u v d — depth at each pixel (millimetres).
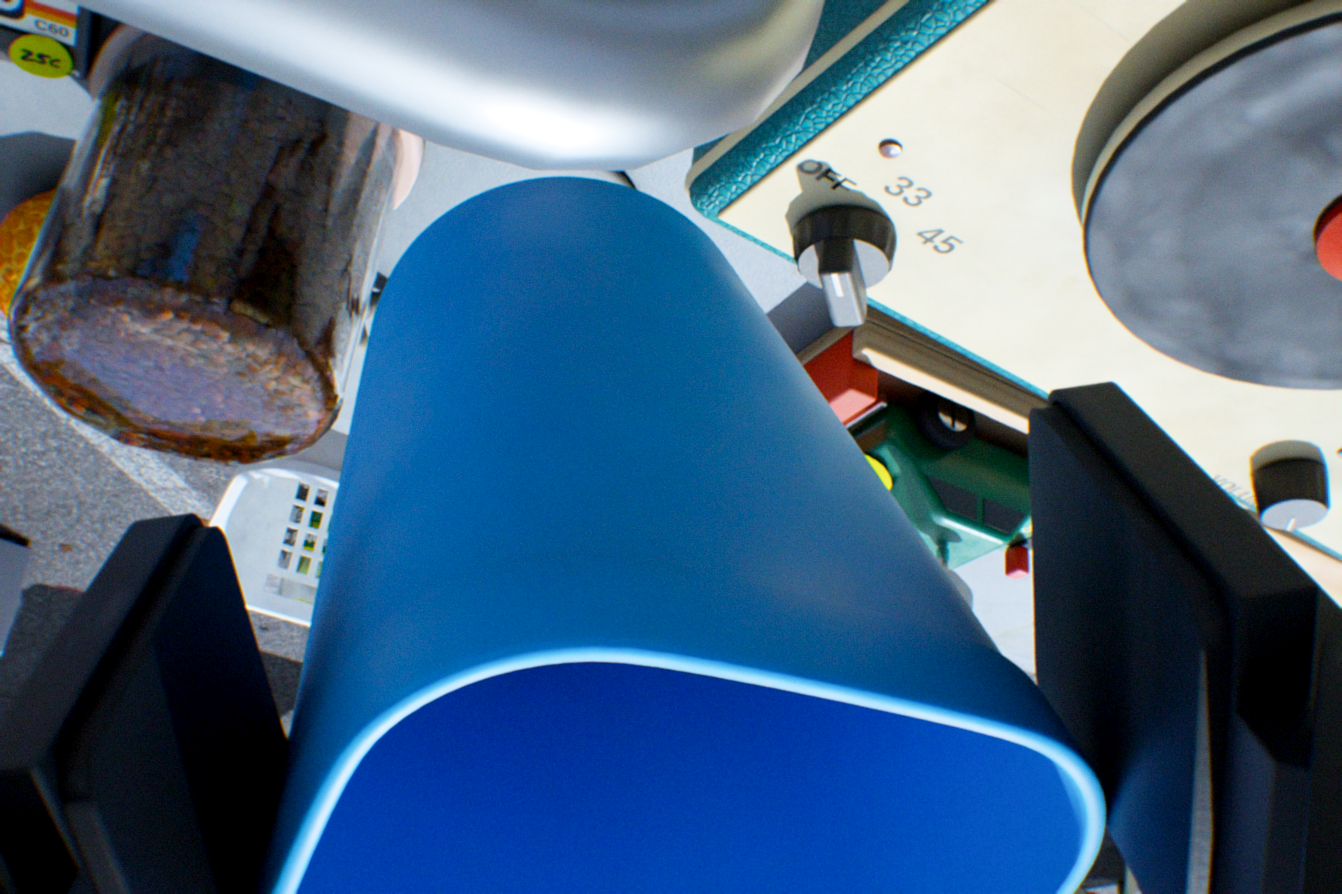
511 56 70
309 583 2314
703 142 82
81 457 2456
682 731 165
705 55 76
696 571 97
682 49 75
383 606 100
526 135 73
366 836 138
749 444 121
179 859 94
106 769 85
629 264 148
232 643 114
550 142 74
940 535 569
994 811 121
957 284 370
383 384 141
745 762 158
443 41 69
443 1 68
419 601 95
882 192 340
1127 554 94
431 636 90
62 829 81
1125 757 101
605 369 124
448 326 137
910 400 585
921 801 131
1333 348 355
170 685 99
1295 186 301
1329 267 317
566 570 93
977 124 315
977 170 329
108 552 2853
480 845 146
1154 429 104
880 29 302
